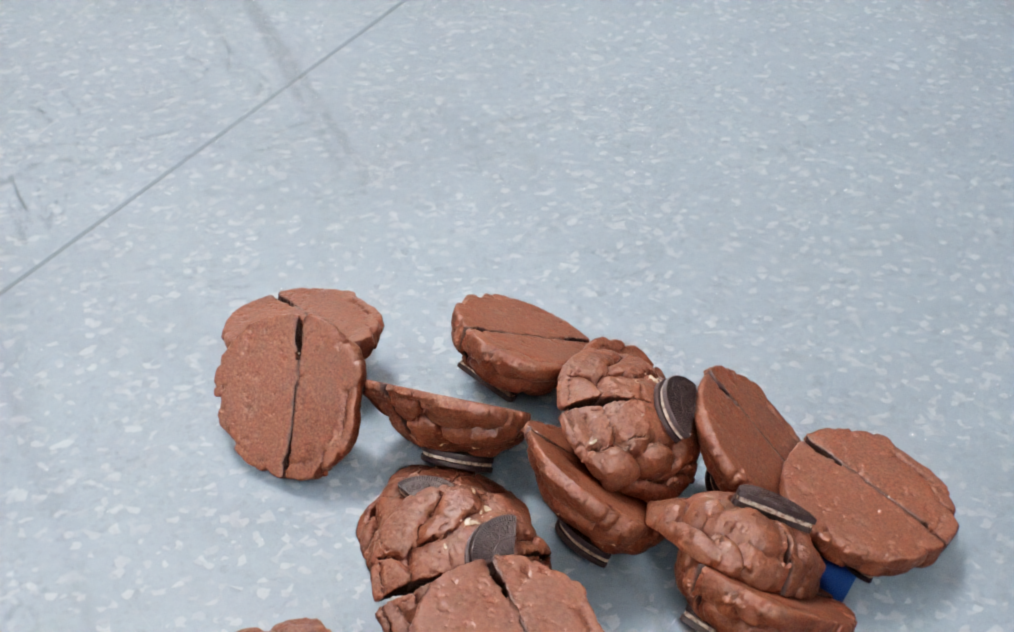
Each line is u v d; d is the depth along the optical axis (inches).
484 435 35.88
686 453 35.00
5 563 35.32
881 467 35.60
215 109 50.13
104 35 53.70
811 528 33.31
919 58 53.02
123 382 40.04
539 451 33.95
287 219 45.56
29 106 50.15
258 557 35.51
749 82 51.74
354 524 36.32
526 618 31.19
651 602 34.61
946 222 45.75
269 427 37.05
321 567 35.30
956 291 43.26
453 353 41.03
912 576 35.28
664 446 34.63
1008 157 48.42
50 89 50.95
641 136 49.16
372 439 38.51
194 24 54.36
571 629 31.20
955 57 53.09
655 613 34.37
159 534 36.03
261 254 44.26
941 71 52.37
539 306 42.58
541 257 44.28
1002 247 44.84
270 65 52.28
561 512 34.17
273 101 50.54
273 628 31.55
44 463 37.77
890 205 46.39
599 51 53.21
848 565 33.89
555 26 54.52
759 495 33.14
